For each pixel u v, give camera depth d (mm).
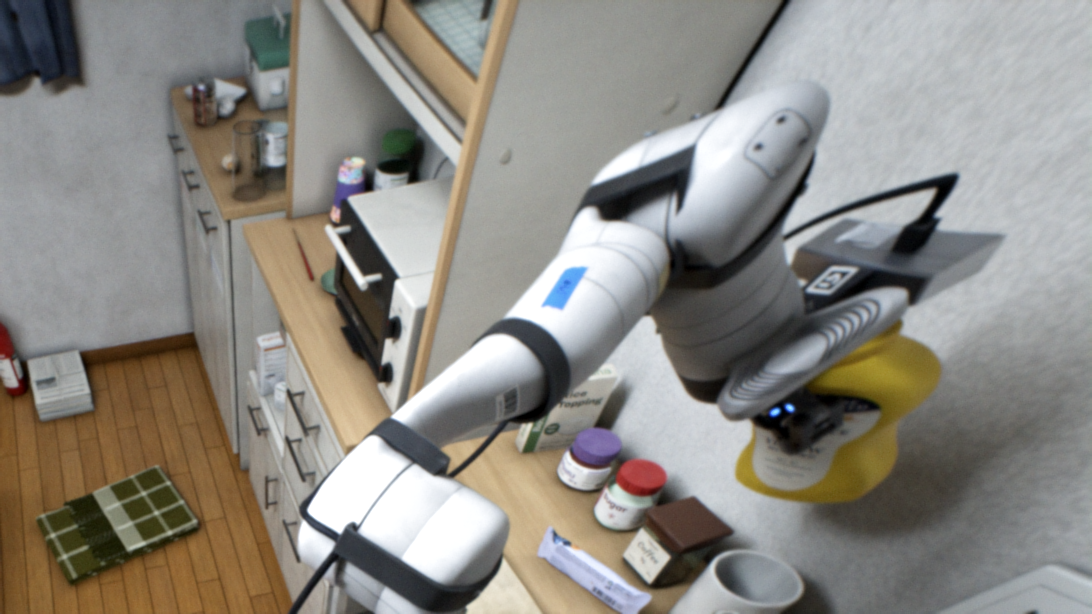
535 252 989
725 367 581
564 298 432
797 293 555
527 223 953
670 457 1049
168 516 2269
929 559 789
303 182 1599
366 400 1265
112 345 2808
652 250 441
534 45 803
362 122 1534
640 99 877
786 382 551
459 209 914
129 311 2714
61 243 2467
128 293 2658
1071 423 711
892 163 786
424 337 1065
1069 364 708
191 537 2274
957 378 753
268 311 1829
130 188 2378
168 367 2813
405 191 1250
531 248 983
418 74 993
